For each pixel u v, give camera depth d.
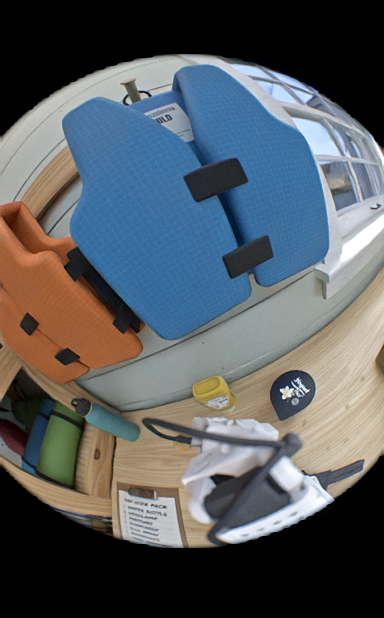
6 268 0.114
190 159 0.110
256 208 0.146
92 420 0.280
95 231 0.127
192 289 0.191
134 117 0.067
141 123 0.074
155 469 0.246
